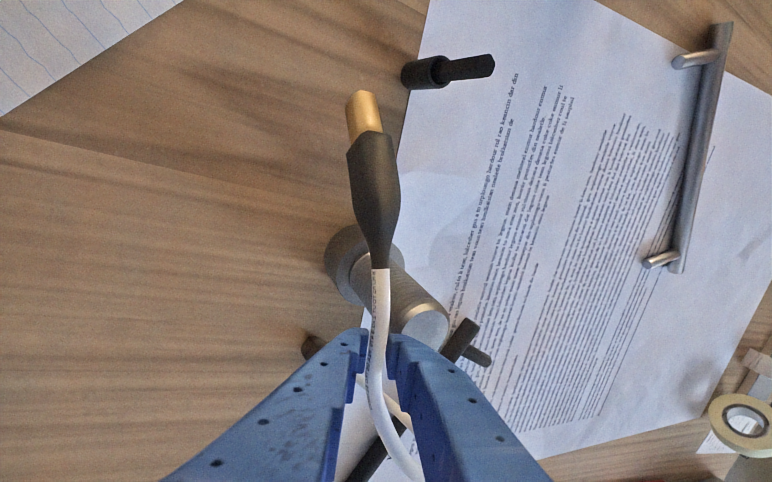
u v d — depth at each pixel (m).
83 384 0.139
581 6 0.171
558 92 0.182
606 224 0.229
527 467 0.057
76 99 0.112
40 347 0.130
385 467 0.221
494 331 0.220
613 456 0.340
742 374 0.401
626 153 0.215
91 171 0.119
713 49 0.205
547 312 0.234
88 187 0.120
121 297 0.135
